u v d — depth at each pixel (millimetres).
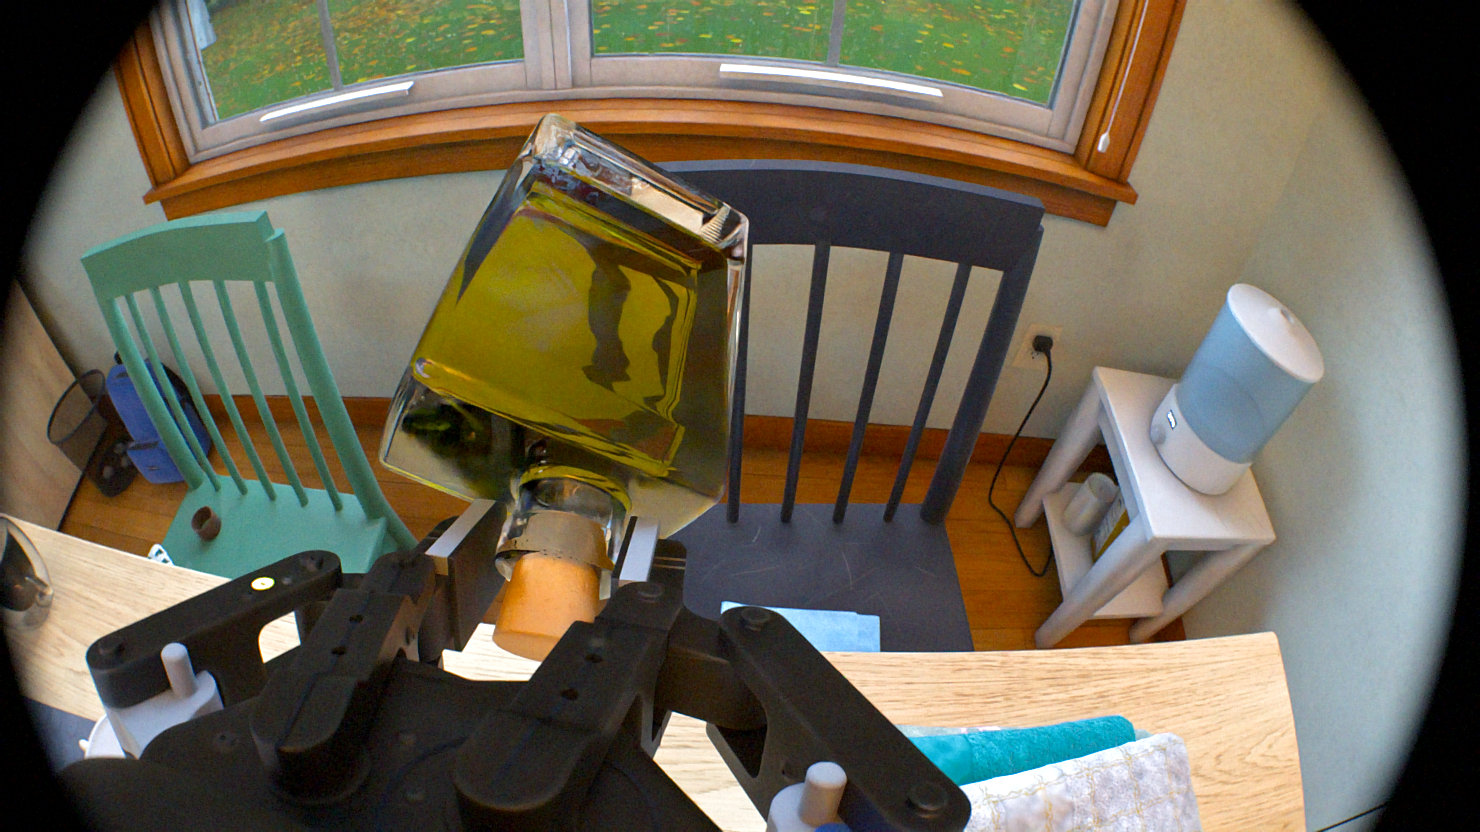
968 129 866
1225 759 341
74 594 361
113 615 359
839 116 851
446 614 123
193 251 498
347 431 672
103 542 1172
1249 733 351
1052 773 303
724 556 769
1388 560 560
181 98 747
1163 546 840
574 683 81
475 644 388
